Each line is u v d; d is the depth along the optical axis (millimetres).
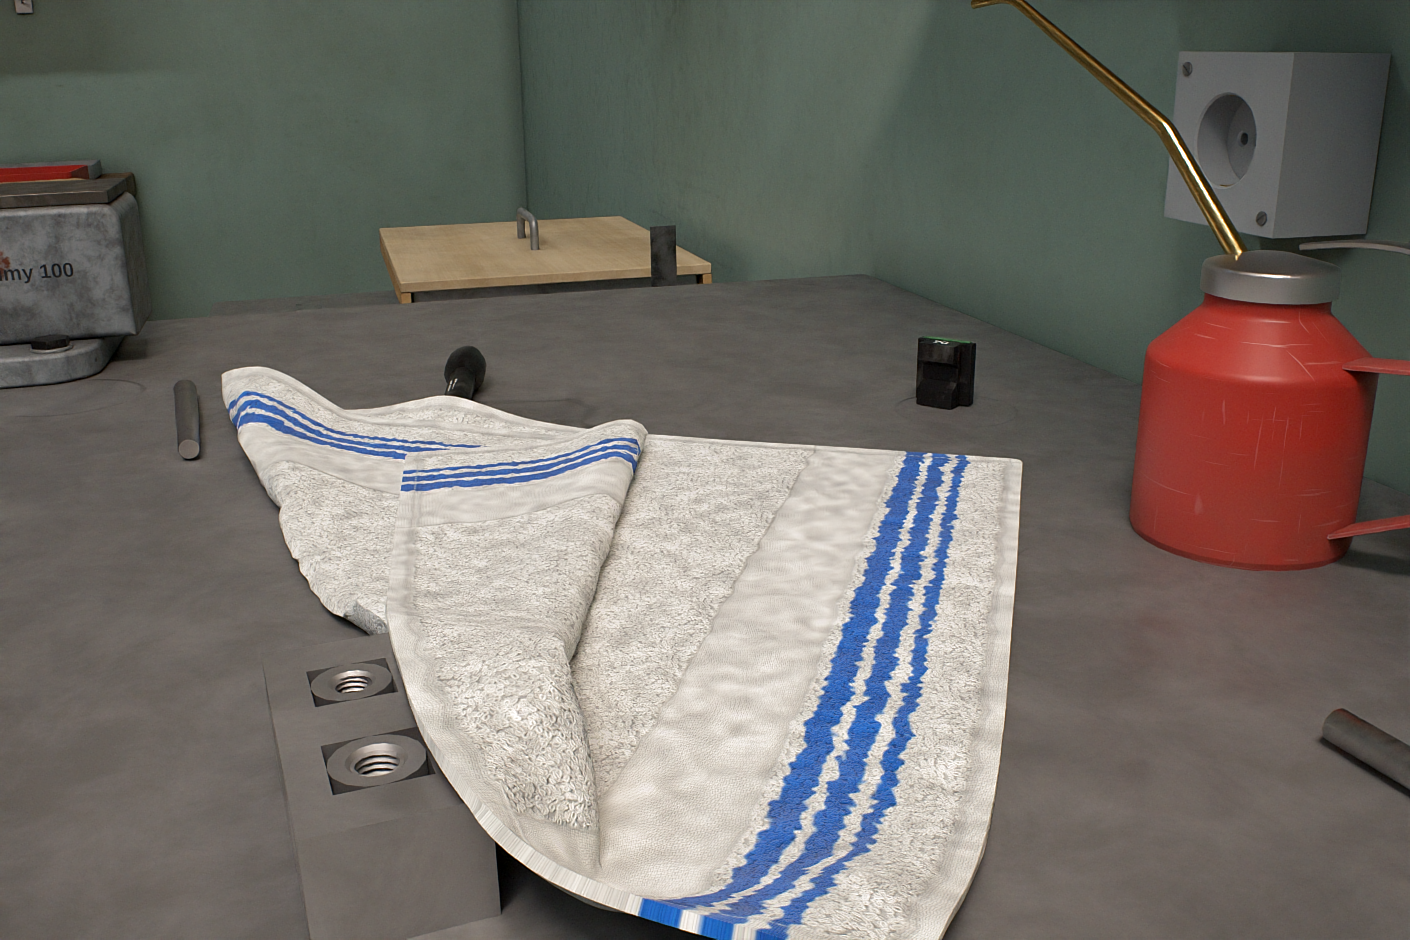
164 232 2585
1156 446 466
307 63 2567
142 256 815
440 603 388
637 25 1705
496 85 2689
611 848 292
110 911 276
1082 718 354
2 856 295
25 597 438
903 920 241
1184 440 452
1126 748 338
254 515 515
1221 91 546
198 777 328
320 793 267
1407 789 317
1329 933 265
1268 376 430
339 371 746
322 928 259
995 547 465
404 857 262
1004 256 840
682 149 1556
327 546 462
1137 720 352
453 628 334
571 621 381
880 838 291
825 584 434
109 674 383
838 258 1115
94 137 2493
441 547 452
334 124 2618
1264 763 330
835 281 1013
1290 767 328
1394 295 530
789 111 1192
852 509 504
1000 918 273
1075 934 267
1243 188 540
